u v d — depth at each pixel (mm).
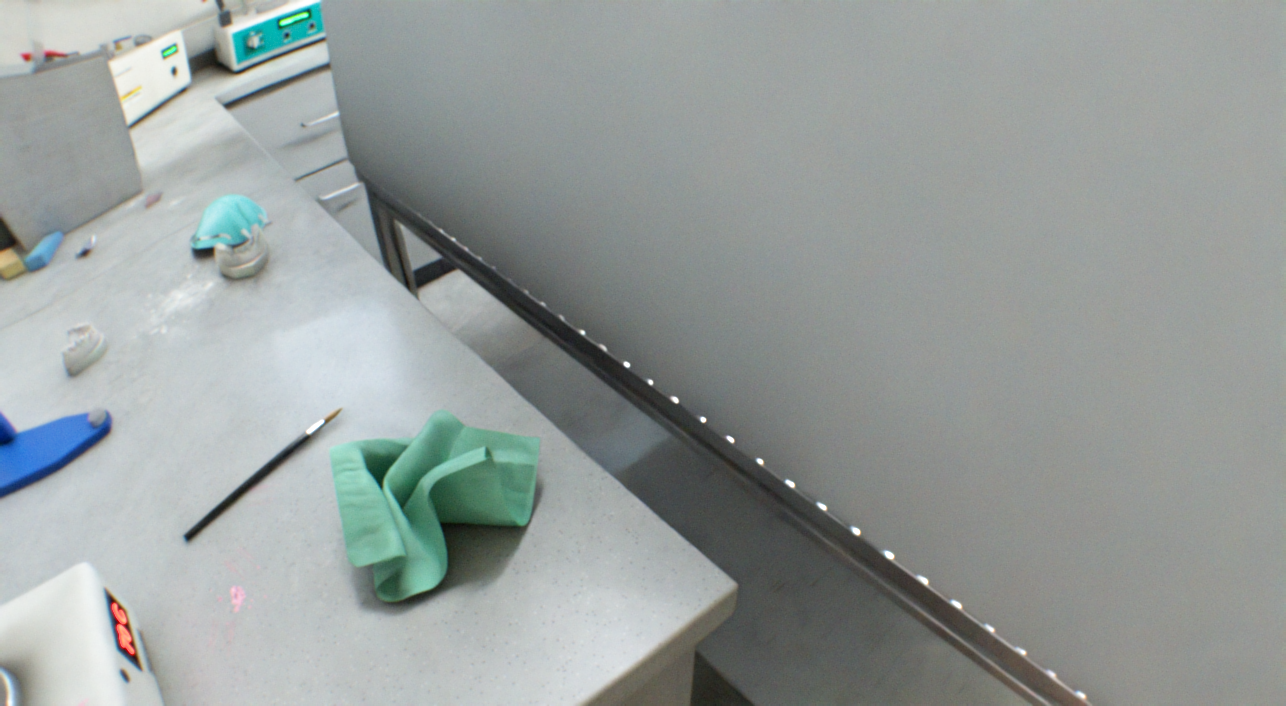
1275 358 219
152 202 923
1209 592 282
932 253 372
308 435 507
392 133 926
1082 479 343
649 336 646
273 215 825
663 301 603
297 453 500
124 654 294
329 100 1713
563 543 437
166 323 649
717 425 625
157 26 1631
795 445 550
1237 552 262
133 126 1404
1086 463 337
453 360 580
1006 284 340
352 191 1909
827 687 996
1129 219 260
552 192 663
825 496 548
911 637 1049
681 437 716
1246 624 271
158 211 899
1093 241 283
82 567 316
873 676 1002
